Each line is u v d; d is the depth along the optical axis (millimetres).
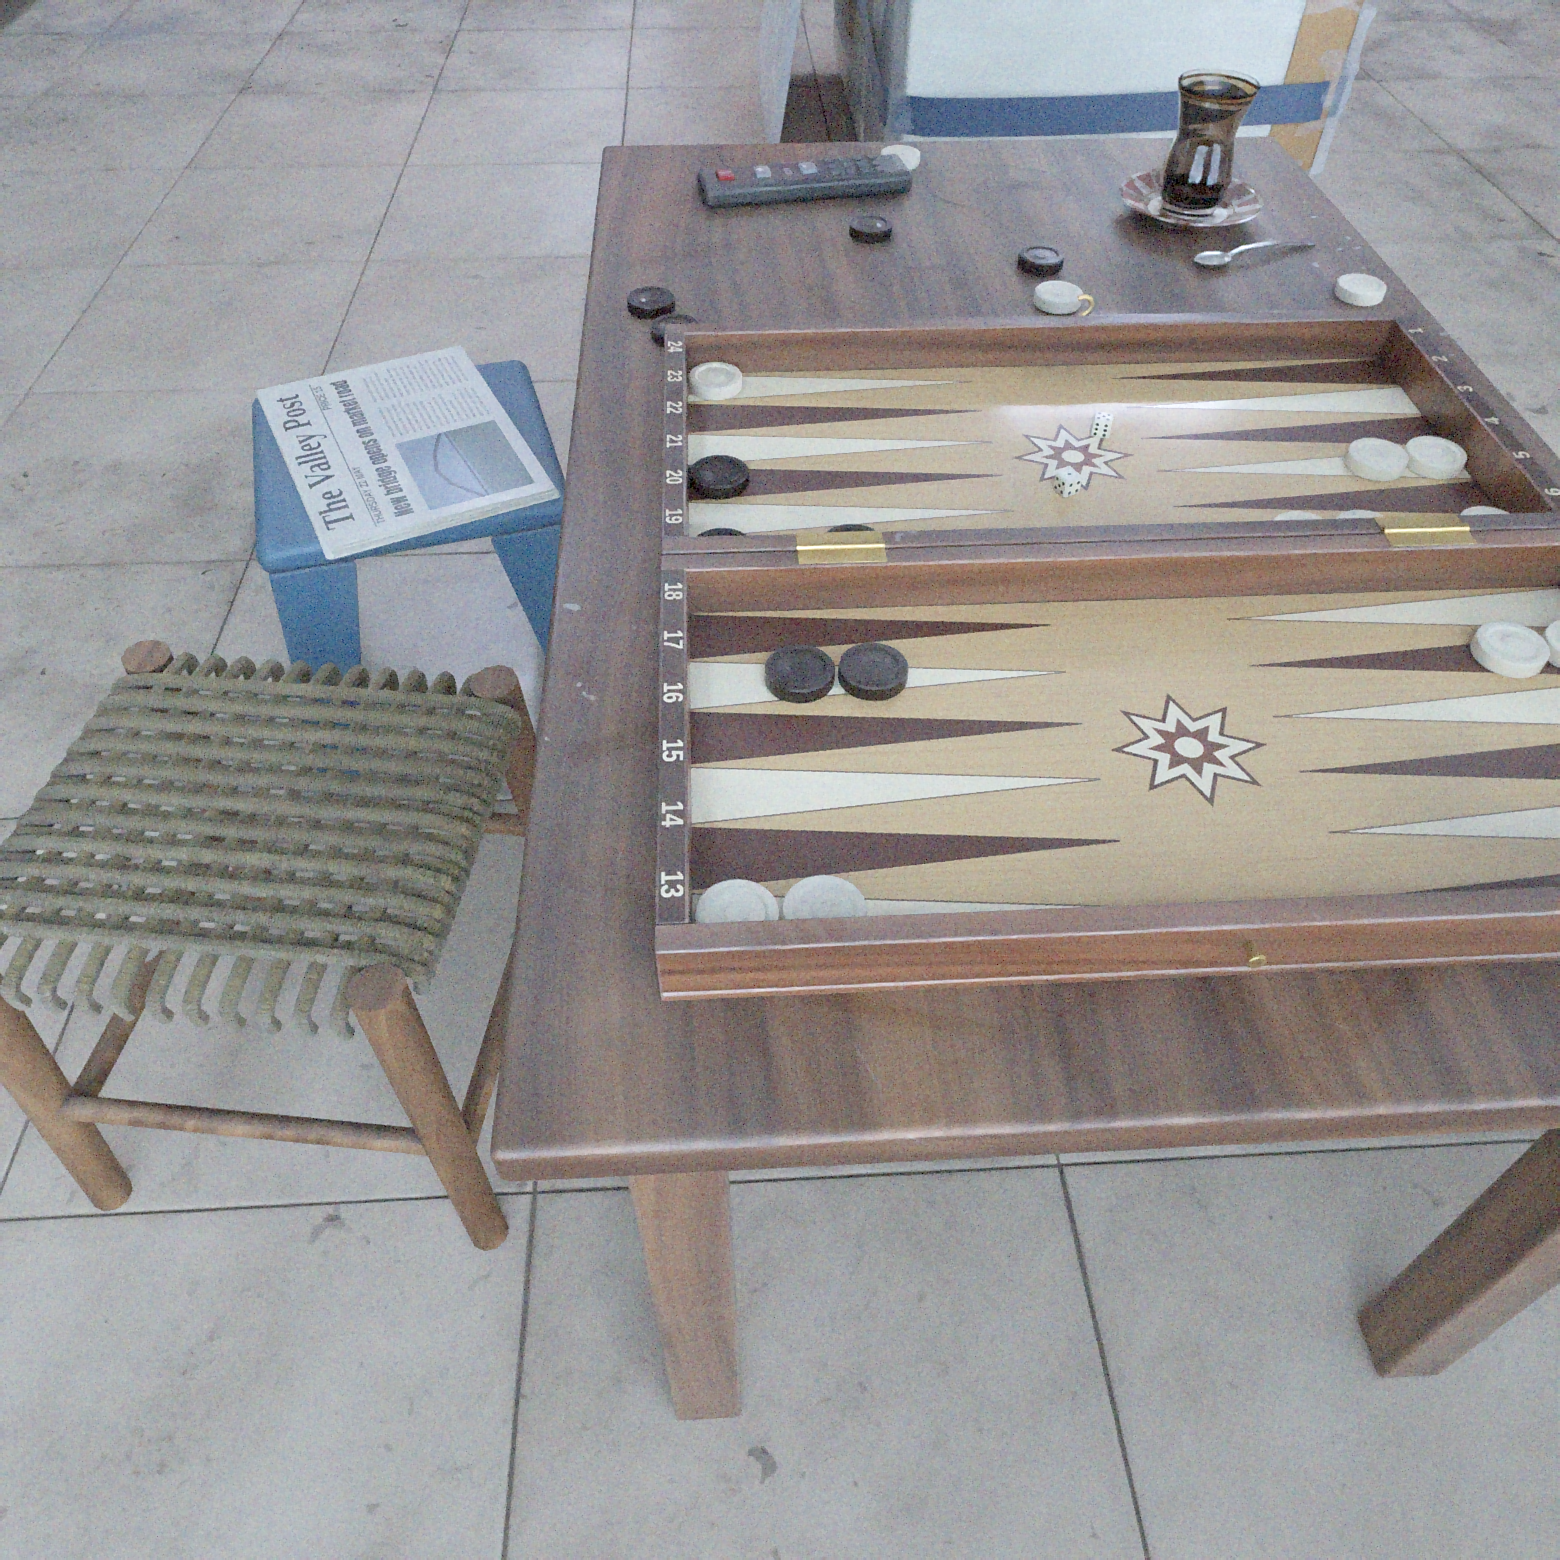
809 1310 851
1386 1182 918
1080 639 598
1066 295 844
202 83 2533
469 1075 974
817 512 669
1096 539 608
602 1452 789
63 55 2647
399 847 748
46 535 1461
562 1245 881
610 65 2626
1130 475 696
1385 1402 813
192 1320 844
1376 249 2027
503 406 1154
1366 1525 764
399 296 1888
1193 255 907
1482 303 1896
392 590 1394
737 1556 751
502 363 1210
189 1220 892
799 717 559
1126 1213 900
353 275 1935
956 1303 855
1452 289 1928
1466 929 456
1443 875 499
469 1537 757
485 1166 922
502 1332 840
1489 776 537
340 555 992
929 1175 919
